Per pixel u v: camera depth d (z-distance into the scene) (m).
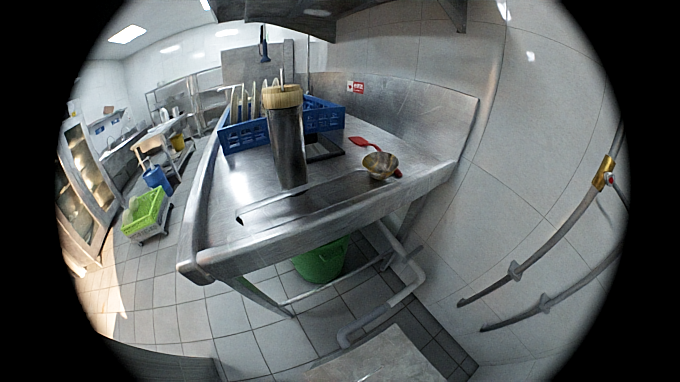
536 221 0.257
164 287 0.643
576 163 0.126
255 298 0.408
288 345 0.609
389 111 0.645
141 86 1.533
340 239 0.616
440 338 0.611
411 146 0.595
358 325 0.515
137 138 1.593
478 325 0.444
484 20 0.188
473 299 0.434
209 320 0.604
